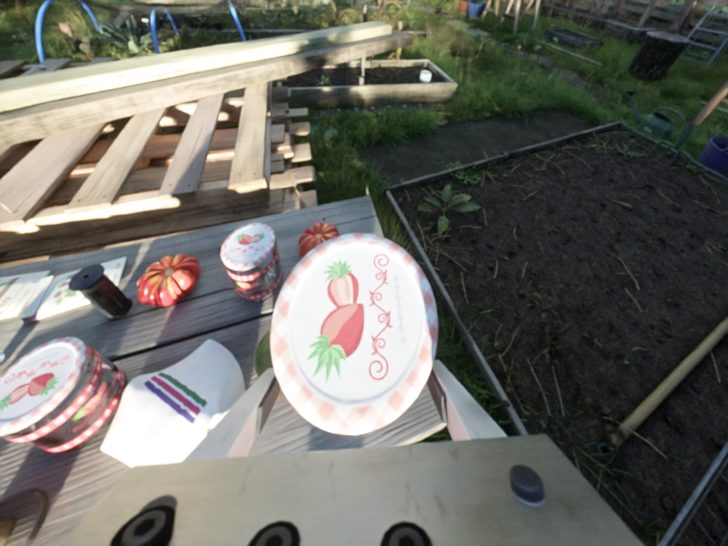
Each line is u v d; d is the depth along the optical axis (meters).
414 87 2.521
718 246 1.427
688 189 1.765
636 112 2.524
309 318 0.138
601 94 3.146
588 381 0.931
